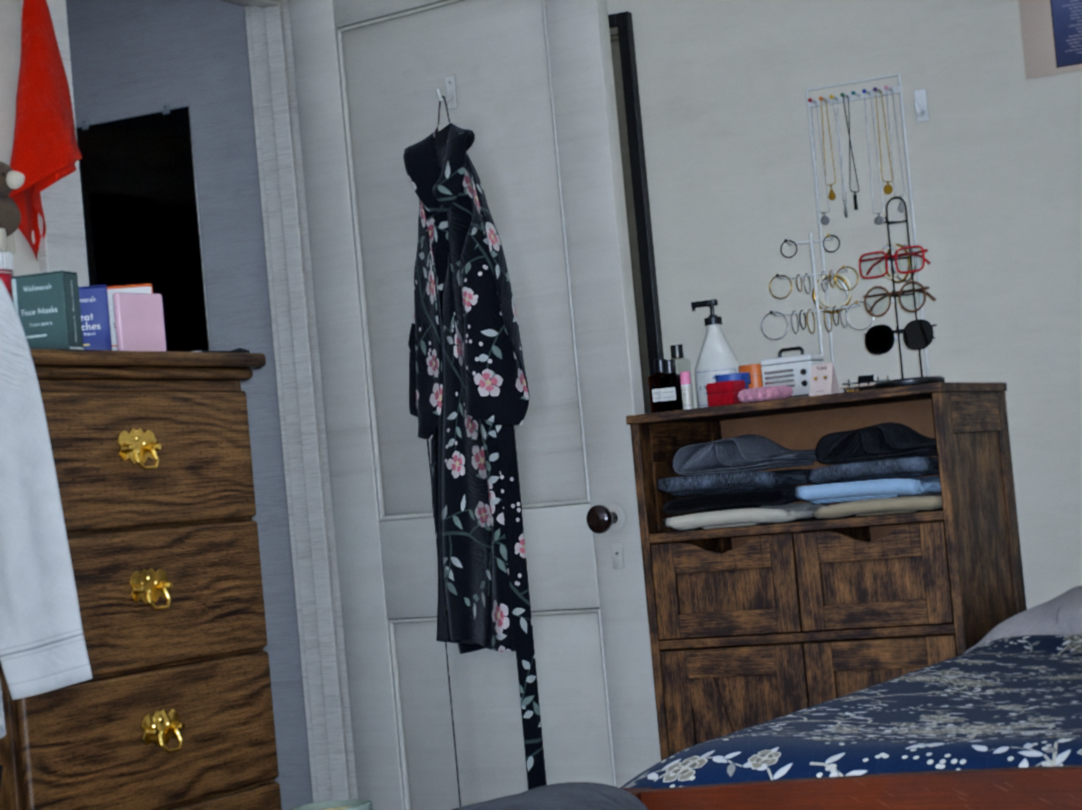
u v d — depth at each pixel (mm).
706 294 4720
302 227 4897
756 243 4670
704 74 4719
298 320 4889
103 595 3446
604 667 4415
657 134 4767
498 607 4488
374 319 4749
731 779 2553
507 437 4462
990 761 2433
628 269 4386
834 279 4319
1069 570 4389
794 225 4633
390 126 4711
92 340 3788
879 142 4377
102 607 3441
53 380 3416
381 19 4708
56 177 4025
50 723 3315
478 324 4471
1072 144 4381
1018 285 4429
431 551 4658
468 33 4585
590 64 4398
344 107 4772
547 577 4487
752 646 4145
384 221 4726
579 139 4417
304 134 4837
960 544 3995
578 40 4413
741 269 4685
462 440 4481
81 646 3153
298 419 4905
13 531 3171
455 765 4648
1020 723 2826
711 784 2308
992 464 4216
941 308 4498
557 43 4443
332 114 4789
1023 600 4284
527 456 4523
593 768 4445
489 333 4473
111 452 3495
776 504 4164
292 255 4895
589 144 4403
